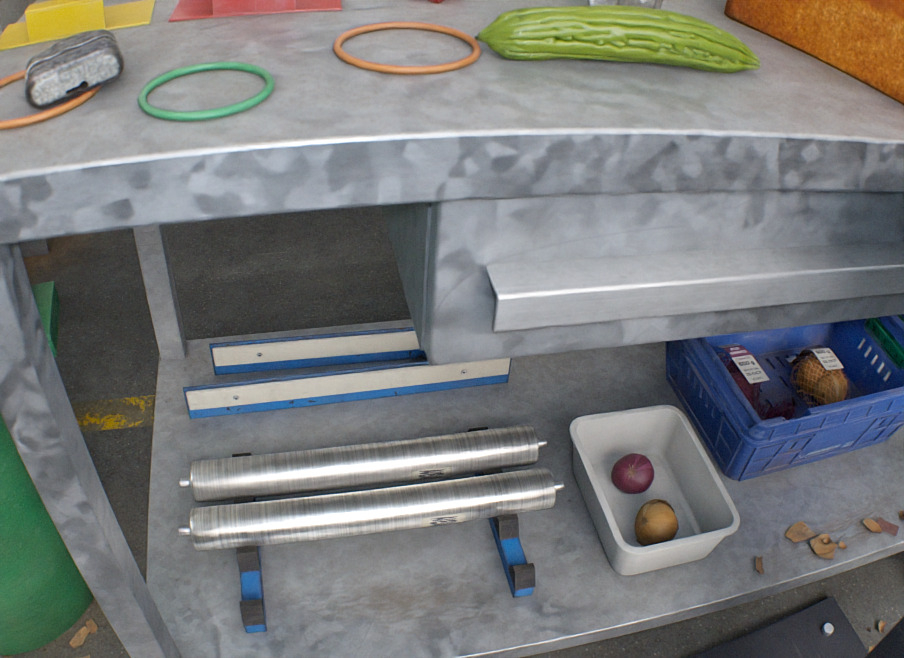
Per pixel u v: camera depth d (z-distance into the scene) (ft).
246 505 2.725
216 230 5.625
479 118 1.249
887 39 1.553
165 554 2.770
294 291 5.118
